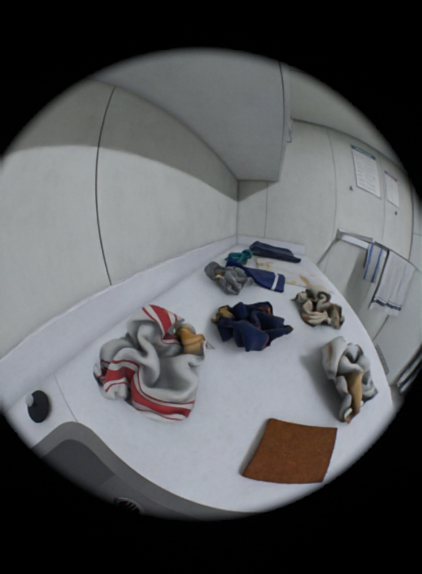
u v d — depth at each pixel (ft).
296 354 0.575
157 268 1.117
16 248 0.210
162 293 1.218
